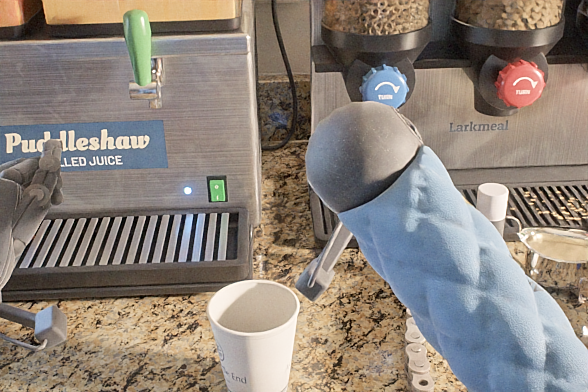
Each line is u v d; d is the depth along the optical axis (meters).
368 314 0.787
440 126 1.007
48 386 0.702
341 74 0.968
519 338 0.384
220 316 0.675
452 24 0.870
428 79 0.975
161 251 0.816
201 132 0.853
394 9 0.813
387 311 0.791
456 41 0.875
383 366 0.715
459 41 0.864
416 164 0.430
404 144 0.430
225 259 0.831
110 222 0.889
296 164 1.115
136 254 0.845
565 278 0.789
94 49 0.712
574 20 0.945
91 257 0.808
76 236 0.848
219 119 0.846
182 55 0.718
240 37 0.712
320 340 0.751
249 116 0.846
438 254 0.403
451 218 0.412
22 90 0.822
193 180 0.881
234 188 0.888
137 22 0.673
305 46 1.147
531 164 1.039
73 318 0.794
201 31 0.715
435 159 0.437
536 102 0.995
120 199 0.890
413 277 0.412
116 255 0.810
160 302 0.816
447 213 0.413
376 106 0.441
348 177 0.429
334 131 0.435
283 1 1.109
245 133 0.855
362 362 0.721
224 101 0.836
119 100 0.832
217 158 0.869
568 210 0.932
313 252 0.897
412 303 0.416
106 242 0.870
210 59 0.813
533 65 0.820
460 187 0.993
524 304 0.396
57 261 0.837
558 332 0.391
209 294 0.826
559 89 0.988
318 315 0.788
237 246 0.820
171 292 0.798
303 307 0.801
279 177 1.078
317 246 0.909
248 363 0.637
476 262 0.401
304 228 0.948
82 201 0.890
